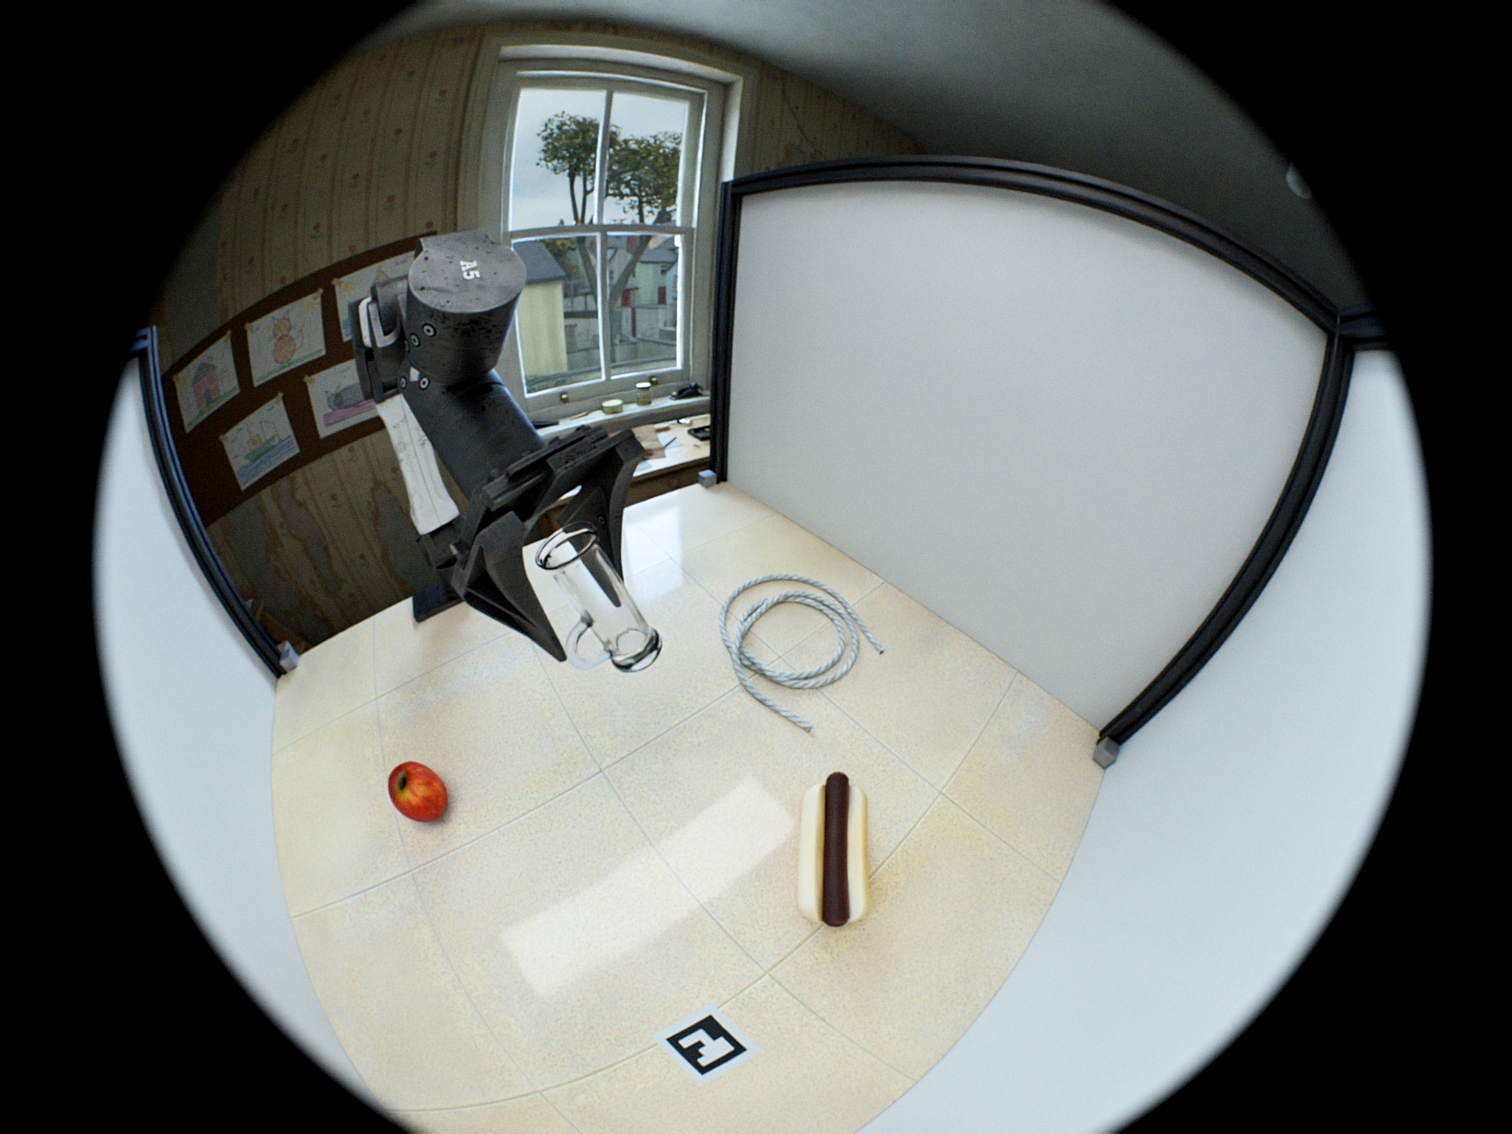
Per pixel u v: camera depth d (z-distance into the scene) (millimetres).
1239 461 190
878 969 221
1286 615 131
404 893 196
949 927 247
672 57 570
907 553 588
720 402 740
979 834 322
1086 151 700
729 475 859
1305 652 92
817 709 448
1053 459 368
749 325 631
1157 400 247
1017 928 232
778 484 750
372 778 279
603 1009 173
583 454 184
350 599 1008
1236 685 178
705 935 246
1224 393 180
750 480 810
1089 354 286
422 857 236
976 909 257
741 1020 183
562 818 314
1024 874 278
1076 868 258
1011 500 429
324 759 265
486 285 115
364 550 993
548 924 227
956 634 555
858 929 254
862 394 532
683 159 1061
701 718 427
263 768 191
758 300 590
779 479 743
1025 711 446
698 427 1493
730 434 799
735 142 980
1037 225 251
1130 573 334
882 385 502
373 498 948
